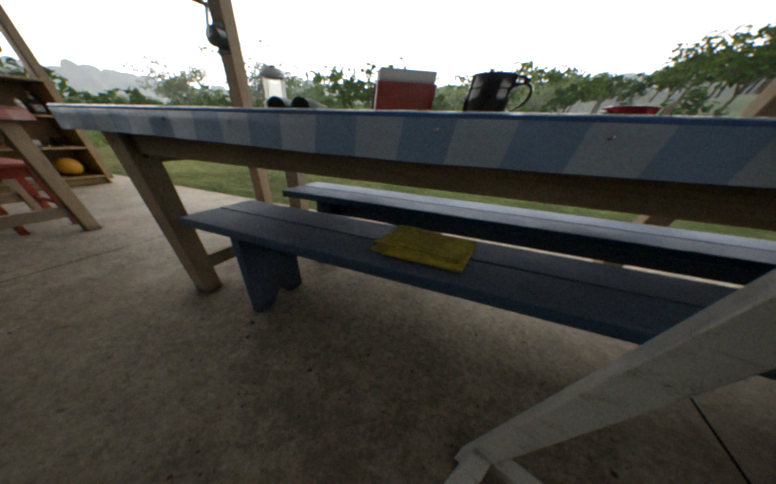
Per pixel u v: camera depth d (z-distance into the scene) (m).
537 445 0.322
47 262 1.151
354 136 0.322
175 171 3.502
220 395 0.625
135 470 0.484
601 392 0.230
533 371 0.730
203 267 0.928
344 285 1.089
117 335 0.783
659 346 0.192
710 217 0.282
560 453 0.542
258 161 0.494
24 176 1.327
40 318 0.833
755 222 0.270
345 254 0.532
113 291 0.980
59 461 0.491
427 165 0.370
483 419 0.600
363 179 0.426
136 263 1.178
